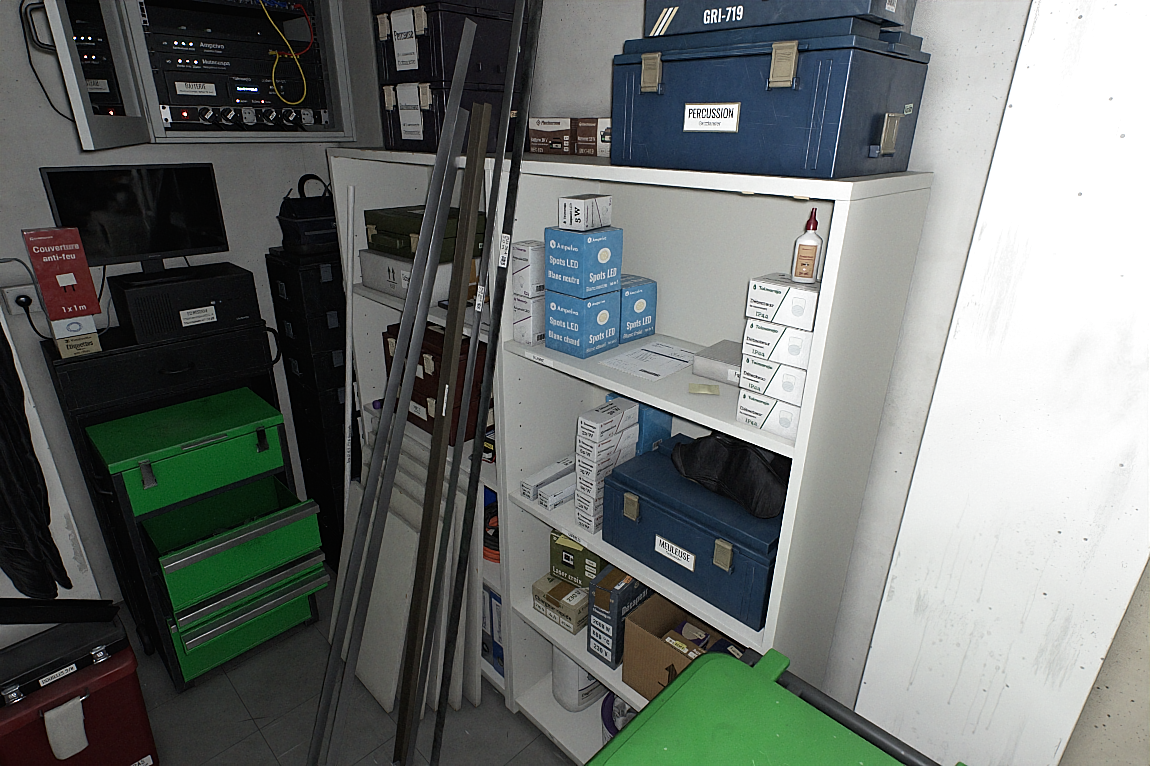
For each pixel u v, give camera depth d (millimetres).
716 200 1330
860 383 1070
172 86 1727
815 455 1008
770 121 901
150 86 1648
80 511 2173
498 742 1826
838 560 1280
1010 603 881
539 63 1605
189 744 1809
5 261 1739
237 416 1932
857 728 991
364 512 1511
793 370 979
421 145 1558
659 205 1437
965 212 1031
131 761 1675
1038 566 843
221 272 2088
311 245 2017
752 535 1148
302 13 1916
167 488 1771
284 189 2358
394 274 1794
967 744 980
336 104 2083
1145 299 697
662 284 1489
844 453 1113
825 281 882
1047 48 701
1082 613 821
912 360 1150
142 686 1993
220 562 1718
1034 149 732
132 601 2149
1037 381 789
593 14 1449
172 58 1719
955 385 858
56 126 1856
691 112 984
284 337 2219
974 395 844
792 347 970
